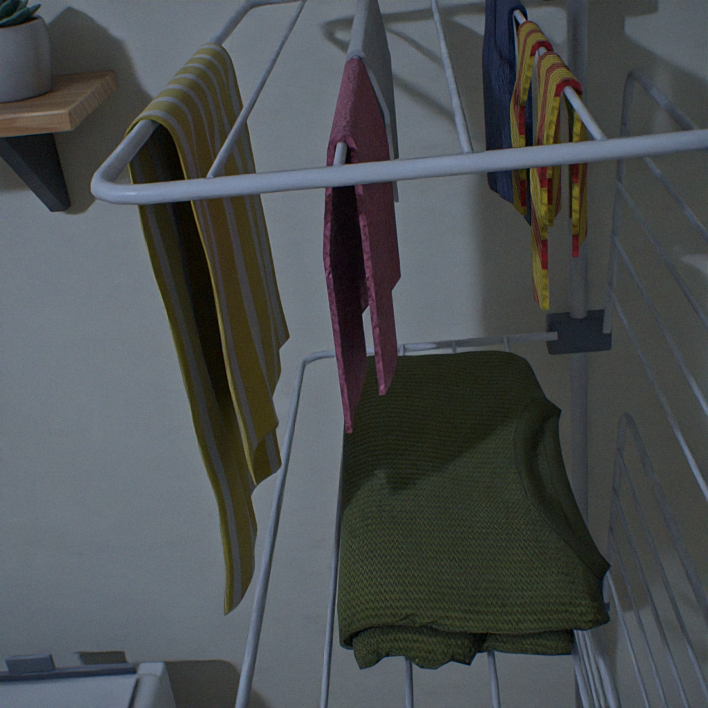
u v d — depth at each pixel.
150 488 1.278
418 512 0.753
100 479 1.274
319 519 1.290
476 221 1.096
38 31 0.925
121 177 1.089
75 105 0.904
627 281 1.122
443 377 0.942
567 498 0.801
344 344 0.513
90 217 1.112
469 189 1.080
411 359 0.978
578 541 0.744
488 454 0.836
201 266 0.681
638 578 1.314
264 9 1.003
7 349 1.193
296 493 1.273
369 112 0.570
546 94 0.517
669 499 1.255
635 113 1.036
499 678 1.404
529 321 1.150
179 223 0.656
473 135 1.053
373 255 0.481
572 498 0.801
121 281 1.146
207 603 1.362
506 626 0.658
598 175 1.068
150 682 1.247
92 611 1.376
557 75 0.507
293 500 1.278
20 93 0.931
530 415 0.895
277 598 1.353
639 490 1.251
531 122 0.739
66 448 1.254
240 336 0.668
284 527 1.298
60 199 1.072
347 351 0.523
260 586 0.755
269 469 0.844
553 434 0.885
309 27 1.009
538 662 1.388
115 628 1.389
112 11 1.010
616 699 0.746
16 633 1.399
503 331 1.157
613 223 1.008
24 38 0.913
